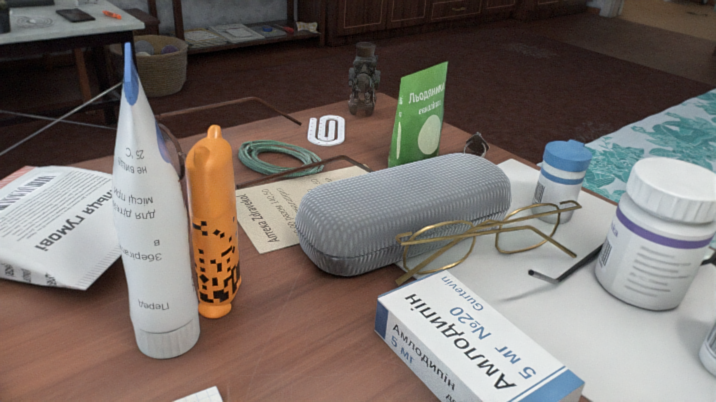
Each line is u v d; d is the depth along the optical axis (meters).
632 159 1.323
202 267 0.300
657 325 0.333
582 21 4.650
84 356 0.286
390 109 0.609
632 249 0.332
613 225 0.347
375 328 0.314
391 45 3.630
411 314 0.294
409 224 0.350
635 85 3.220
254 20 3.506
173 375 0.280
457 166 0.402
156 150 0.230
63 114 1.995
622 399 0.283
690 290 0.364
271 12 3.559
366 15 3.494
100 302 0.321
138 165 0.224
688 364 0.307
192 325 0.291
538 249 0.393
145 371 0.281
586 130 2.582
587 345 0.315
